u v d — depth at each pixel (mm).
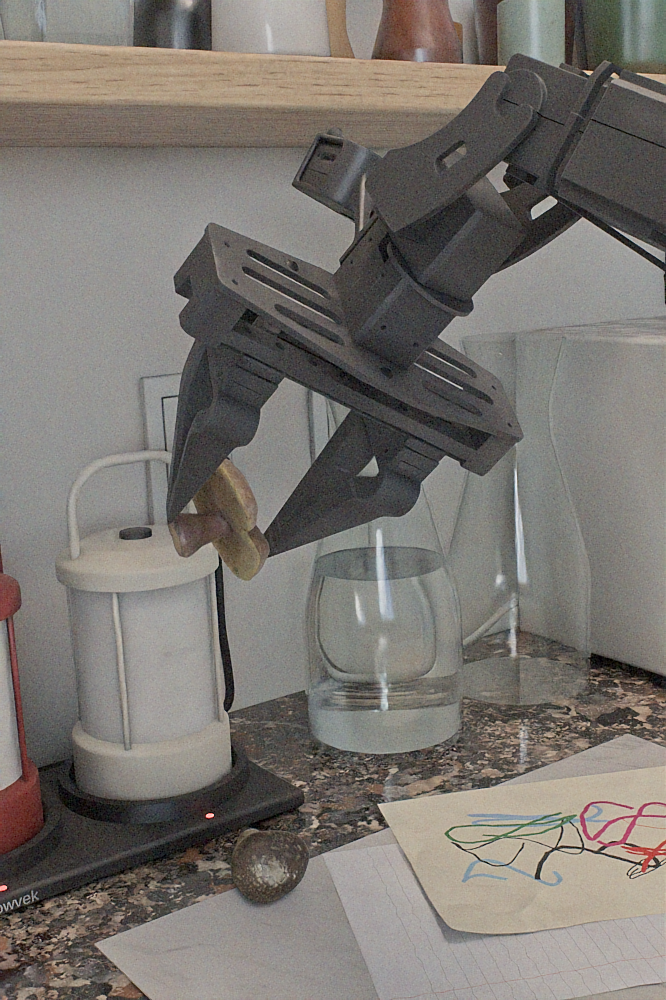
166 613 660
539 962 539
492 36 820
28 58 491
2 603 606
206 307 442
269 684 868
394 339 473
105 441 768
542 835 649
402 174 449
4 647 619
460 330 925
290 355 465
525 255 472
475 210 439
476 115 427
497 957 545
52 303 735
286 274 480
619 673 884
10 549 742
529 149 415
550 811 677
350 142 511
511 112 416
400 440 504
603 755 746
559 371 881
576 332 886
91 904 607
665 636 841
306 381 471
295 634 875
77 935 581
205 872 633
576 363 867
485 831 657
